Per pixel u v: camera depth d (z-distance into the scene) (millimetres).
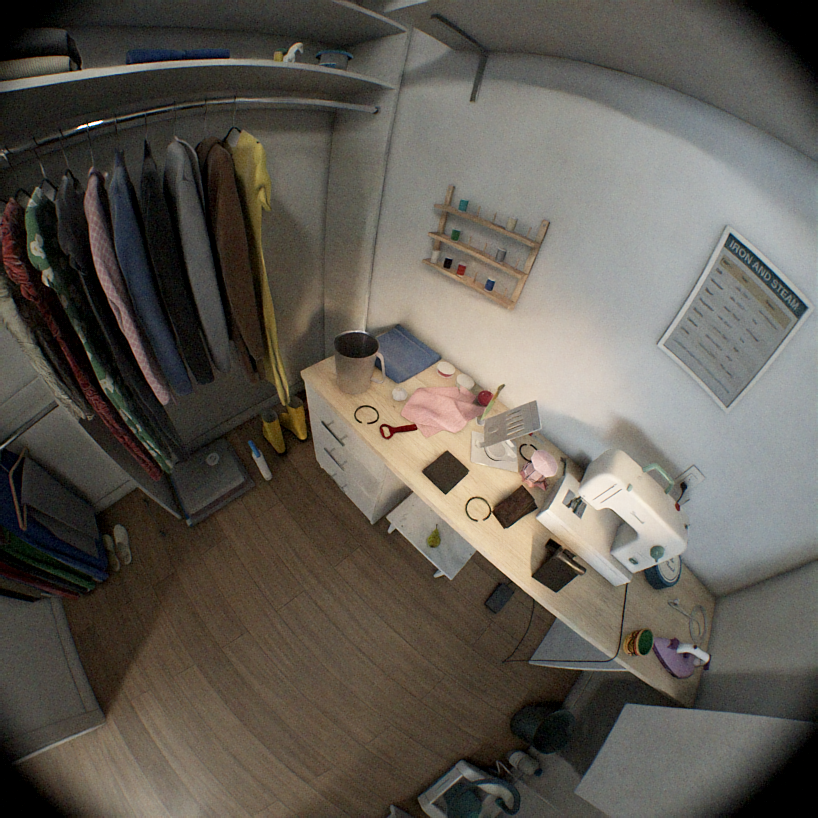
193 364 678
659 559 462
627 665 404
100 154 306
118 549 914
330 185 1046
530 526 710
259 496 1359
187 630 801
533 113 431
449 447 855
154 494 963
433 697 819
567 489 722
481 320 925
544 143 473
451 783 422
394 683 858
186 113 418
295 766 466
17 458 416
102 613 642
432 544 1073
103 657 486
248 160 470
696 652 293
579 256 591
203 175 469
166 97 324
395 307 1196
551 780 327
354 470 1081
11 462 374
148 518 1096
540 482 781
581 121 368
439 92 535
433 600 1156
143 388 597
